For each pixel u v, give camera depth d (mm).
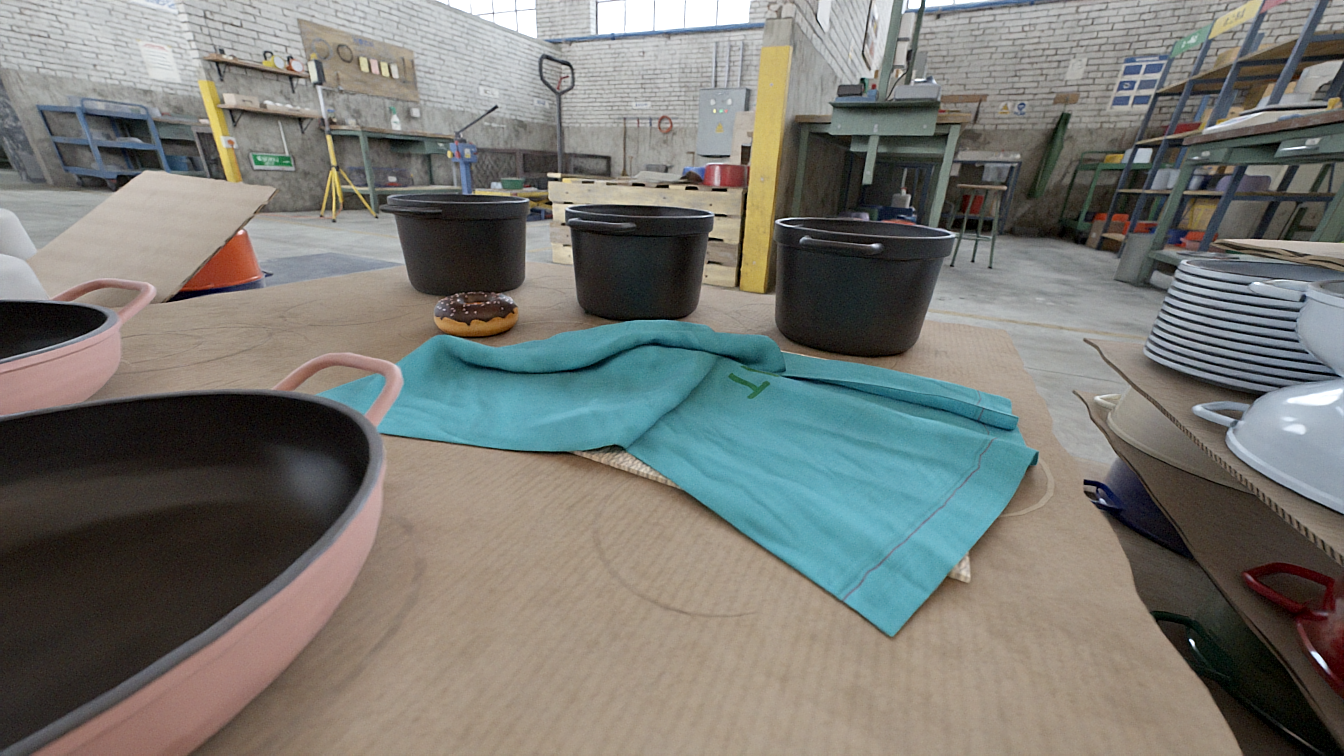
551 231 2998
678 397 442
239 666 167
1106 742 201
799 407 451
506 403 451
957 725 203
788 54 2146
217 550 269
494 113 7181
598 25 7966
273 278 2379
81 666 210
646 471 356
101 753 141
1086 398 767
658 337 507
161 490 302
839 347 608
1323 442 380
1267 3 3187
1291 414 408
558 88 3255
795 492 335
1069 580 280
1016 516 331
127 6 6370
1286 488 395
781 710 204
